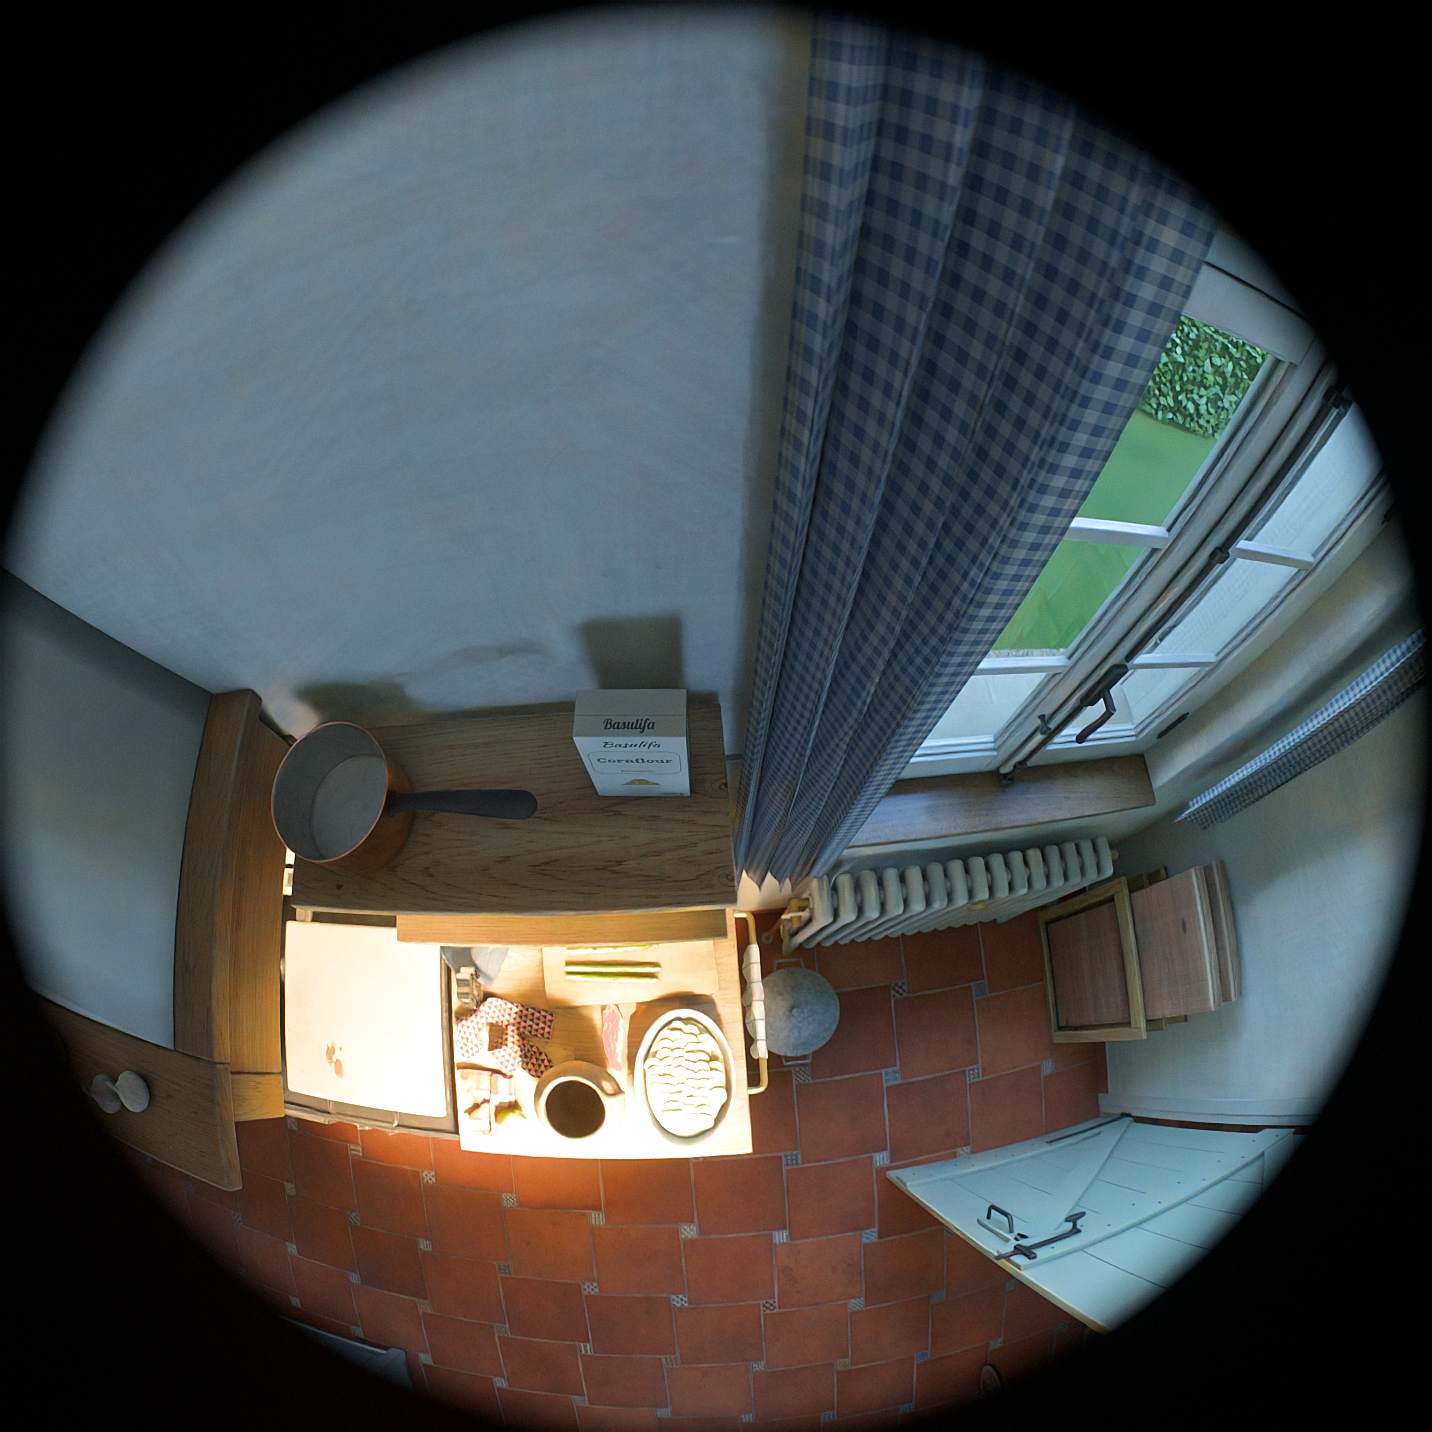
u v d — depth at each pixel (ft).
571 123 0.639
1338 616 2.274
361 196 0.671
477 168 0.685
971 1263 5.304
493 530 1.516
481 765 2.268
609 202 0.790
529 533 1.543
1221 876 4.306
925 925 6.212
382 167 0.632
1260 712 3.094
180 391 0.896
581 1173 6.009
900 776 4.414
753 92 0.607
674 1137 3.680
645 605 1.870
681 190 0.780
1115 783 4.411
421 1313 4.914
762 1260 5.521
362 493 1.323
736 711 2.544
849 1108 6.342
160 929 1.578
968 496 1.094
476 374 1.088
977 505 1.083
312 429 1.115
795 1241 5.629
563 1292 5.269
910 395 0.929
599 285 0.946
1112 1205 3.211
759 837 3.143
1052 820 4.306
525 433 1.251
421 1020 3.961
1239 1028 3.918
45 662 1.280
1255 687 3.128
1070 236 0.571
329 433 1.138
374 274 0.825
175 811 1.772
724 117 0.652
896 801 4.387
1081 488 1.028
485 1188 5.852
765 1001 6.031
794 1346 4.917
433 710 2.347
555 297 0.957
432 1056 3.853
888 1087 6.429
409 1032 3.917
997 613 1.428
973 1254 5.362
